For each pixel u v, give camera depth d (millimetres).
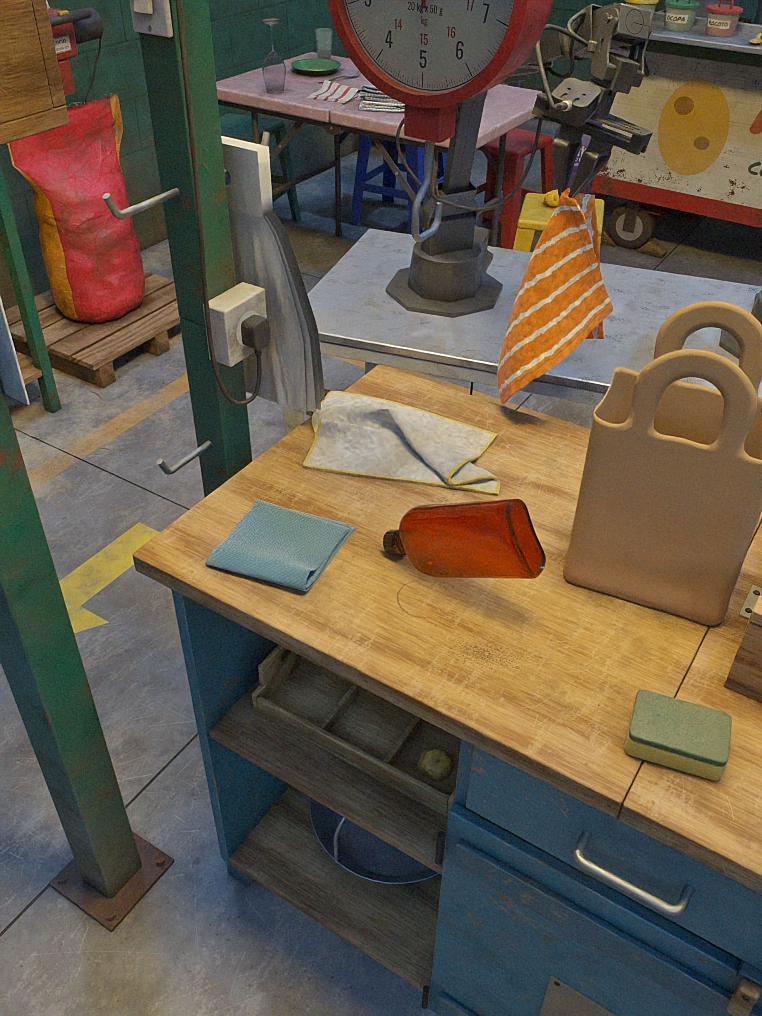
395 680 978
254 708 1393
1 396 1028
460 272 1593
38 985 1510
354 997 1502
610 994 1094
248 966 1539
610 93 1106
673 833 846
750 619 911
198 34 1022
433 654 1008
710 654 1014
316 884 1561
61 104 1053
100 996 1498
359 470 1268
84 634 2131
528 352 1288
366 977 1528
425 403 1417
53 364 3074
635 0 3208
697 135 3482
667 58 3397
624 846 924
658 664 1001
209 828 1741
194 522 1182
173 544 1147
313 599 1074
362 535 1166
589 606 1071
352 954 1557
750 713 950
